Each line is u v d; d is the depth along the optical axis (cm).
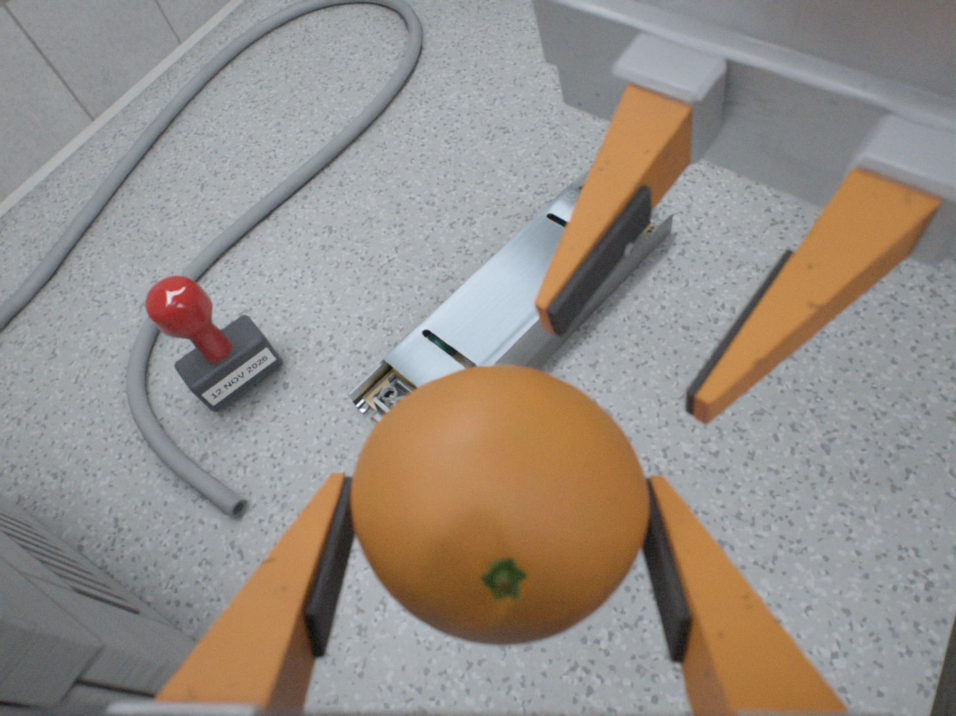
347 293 39.7
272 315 39.7
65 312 42.7
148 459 35.8
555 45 16.2
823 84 12.3
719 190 39.2
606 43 15.0
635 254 36.0
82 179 49.7
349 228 42.5
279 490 33.6
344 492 12.4
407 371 32.9
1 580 19.4
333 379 36.6
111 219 46.7
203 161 48.5
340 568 11.6
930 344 32.1
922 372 31.4
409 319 37.9
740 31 13.1
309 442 34.8
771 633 9.3
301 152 47.2
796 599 27.2
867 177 11.6
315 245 42.2
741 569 28.2
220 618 9.7
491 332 33.3
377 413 34.9
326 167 45.9
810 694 8.5
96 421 37.7
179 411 37.2
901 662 25.5
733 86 13.6
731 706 8.3
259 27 55.2
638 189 13.1
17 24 45.8
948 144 11.1
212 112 51.4
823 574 27.6
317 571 10.7
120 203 47.5
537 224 36.5
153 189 47.7
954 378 31.0
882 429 30.3
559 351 35.2
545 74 47.3
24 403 39.3
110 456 36.3
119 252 44.8
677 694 26.2
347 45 53.2
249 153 48.1
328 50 53.3
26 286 43.3
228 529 32.9
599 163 13.3
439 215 41.8
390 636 29.1
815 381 32.0
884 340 32.6
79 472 36.1
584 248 12.7
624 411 32.8
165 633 27.0
